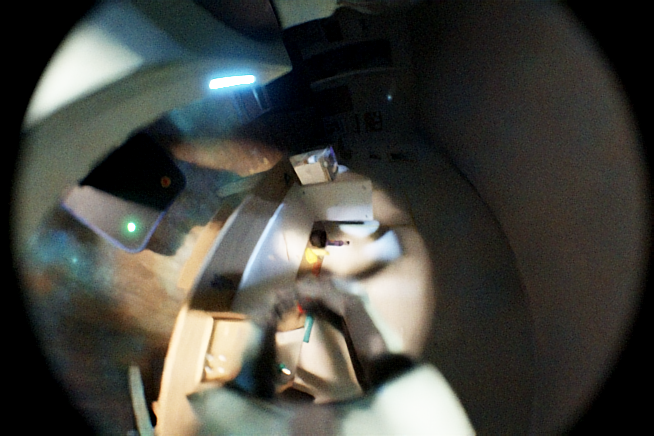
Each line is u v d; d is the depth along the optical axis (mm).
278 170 497
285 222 525
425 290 635
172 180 331
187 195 546
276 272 454
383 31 825
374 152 2045
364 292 97
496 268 477
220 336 194
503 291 360
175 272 431
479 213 793
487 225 695
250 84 117
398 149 1951
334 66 2593
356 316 70
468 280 546
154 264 307
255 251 379
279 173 504
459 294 523
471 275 554
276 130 1365
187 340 111
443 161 1441
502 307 307
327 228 1194
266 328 67
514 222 449
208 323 179
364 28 846
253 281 344
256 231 395
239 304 277
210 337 167
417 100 1836
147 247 281
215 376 116
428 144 1902
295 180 623
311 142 2194
